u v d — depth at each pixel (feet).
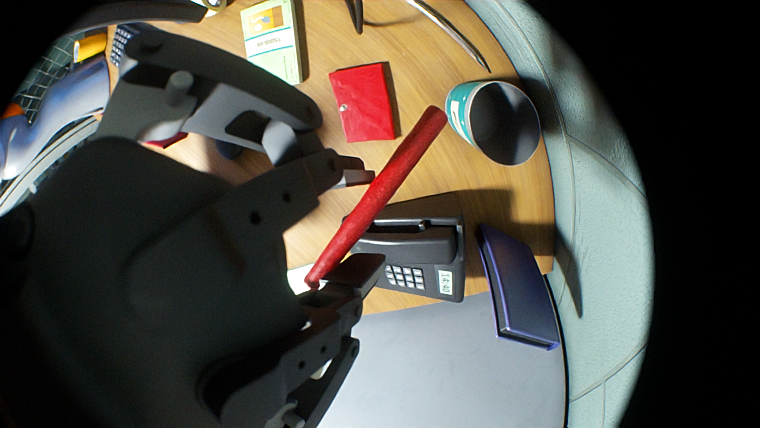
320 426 1.493
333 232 1.275
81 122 1.000
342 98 0.610
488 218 0.737
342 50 0.450
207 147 1.049
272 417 0.182
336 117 0.715
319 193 0.174
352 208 1.080
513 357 0.739
